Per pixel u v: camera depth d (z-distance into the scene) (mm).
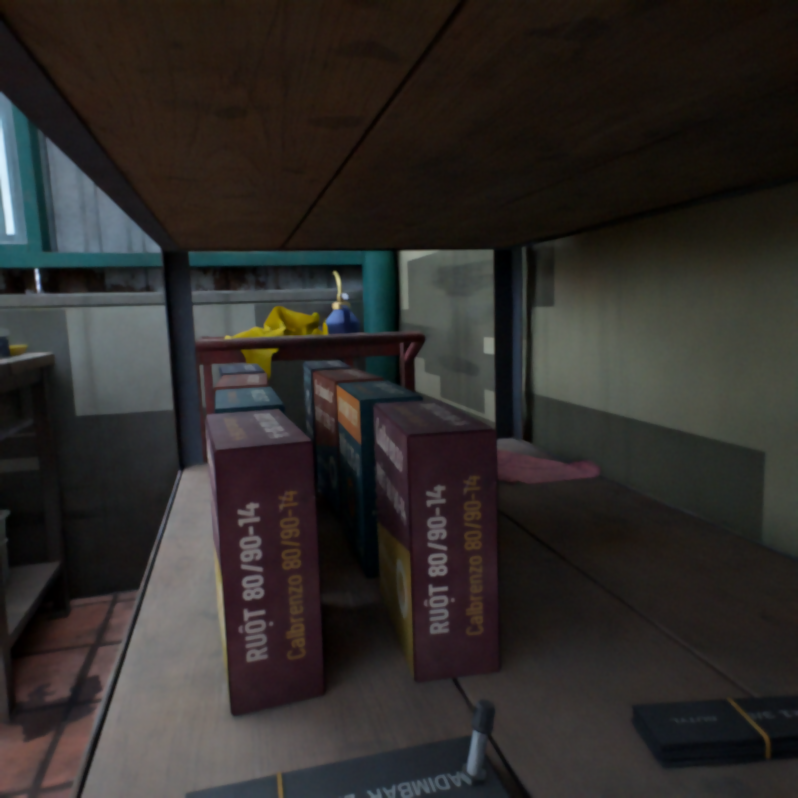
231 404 582
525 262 1205
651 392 866
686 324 792
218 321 2061
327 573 624
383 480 524
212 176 510
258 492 396
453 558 429
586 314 1010
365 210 701
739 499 727
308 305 2126
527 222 844
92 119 360
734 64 308
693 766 354
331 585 596
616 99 352
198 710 416
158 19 242
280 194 594
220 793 319
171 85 310
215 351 1279
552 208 732
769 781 342
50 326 1943
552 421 1141
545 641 486
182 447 1099
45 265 1923
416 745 349
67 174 1976
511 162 493
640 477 901
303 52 275
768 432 682
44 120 350
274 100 335
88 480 2020
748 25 266
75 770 1275
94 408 2000
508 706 409
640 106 366
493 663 443
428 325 1822
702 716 375
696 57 297
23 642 1788
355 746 376
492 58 288
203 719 406
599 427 994
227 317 2066
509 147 447
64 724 1423
